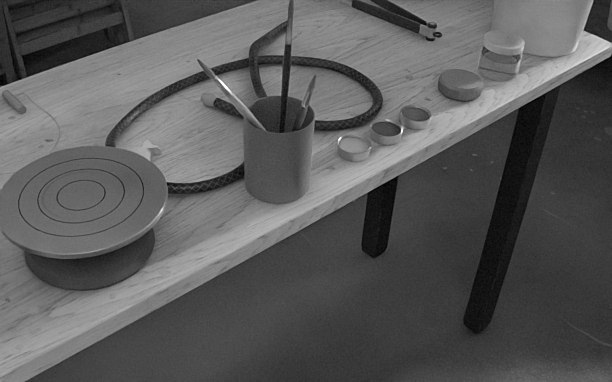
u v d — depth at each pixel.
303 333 1.690
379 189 1.761
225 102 1.004
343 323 1.719
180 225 0.825
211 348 1.642
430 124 1.012
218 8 3.057
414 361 1.637
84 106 1.013
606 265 1.909
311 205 0.863
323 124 0.977
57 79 1.070
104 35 2.829
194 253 0.790
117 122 0.984
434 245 1.947
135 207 0.737
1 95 1.030
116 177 0.774
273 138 0.802
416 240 1.959
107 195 0.750
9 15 2.343
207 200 0.862
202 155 0.931
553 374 1.616
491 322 1.737
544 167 2.252
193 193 0.866
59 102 1.019
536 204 2.104
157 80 1.075
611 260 1.925
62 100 1.024
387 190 1.762
